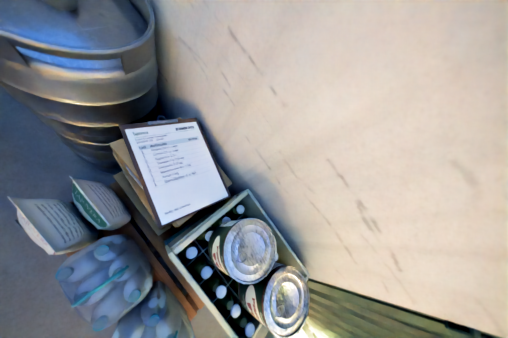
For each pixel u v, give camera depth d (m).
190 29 0.428
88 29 0.376
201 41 0.422
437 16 0.176
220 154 0.650
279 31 0.287
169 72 0.605
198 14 0.387
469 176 0.218
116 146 0.437
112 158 0.734
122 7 0.444
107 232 0.738
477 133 0.196
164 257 0.815
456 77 0.186
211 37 0.394
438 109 0.207
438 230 0.273
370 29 0.213
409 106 0.224
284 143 0.403
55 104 0.414
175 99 0.678
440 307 0.338
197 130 0.569
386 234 0.339
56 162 0.826
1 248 0.667
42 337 0.651
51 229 0.498
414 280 0.348
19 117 0.809
